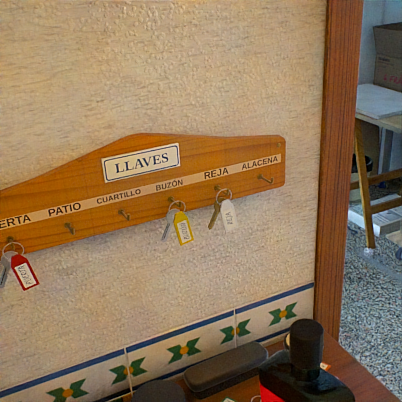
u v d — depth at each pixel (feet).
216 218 2.641
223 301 3.044
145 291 2.776
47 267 2.476
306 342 2.201
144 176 2.457
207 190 2.640
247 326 3.184
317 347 2.226
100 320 2.722
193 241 2.787
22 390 2.657
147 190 2.491
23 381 2.652
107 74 2.252
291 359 2.298
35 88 2.147
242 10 2.409
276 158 2.750
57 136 2.261
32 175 2.278
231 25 2.413
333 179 3.006
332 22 2.602
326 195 3.030
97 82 2.247
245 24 2.442
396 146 11.751
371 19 11.035
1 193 2.205
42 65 2.125
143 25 2.239
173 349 2.994
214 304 3.023
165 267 2.773
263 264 3.070
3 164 2.207
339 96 2.797
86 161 2.306
